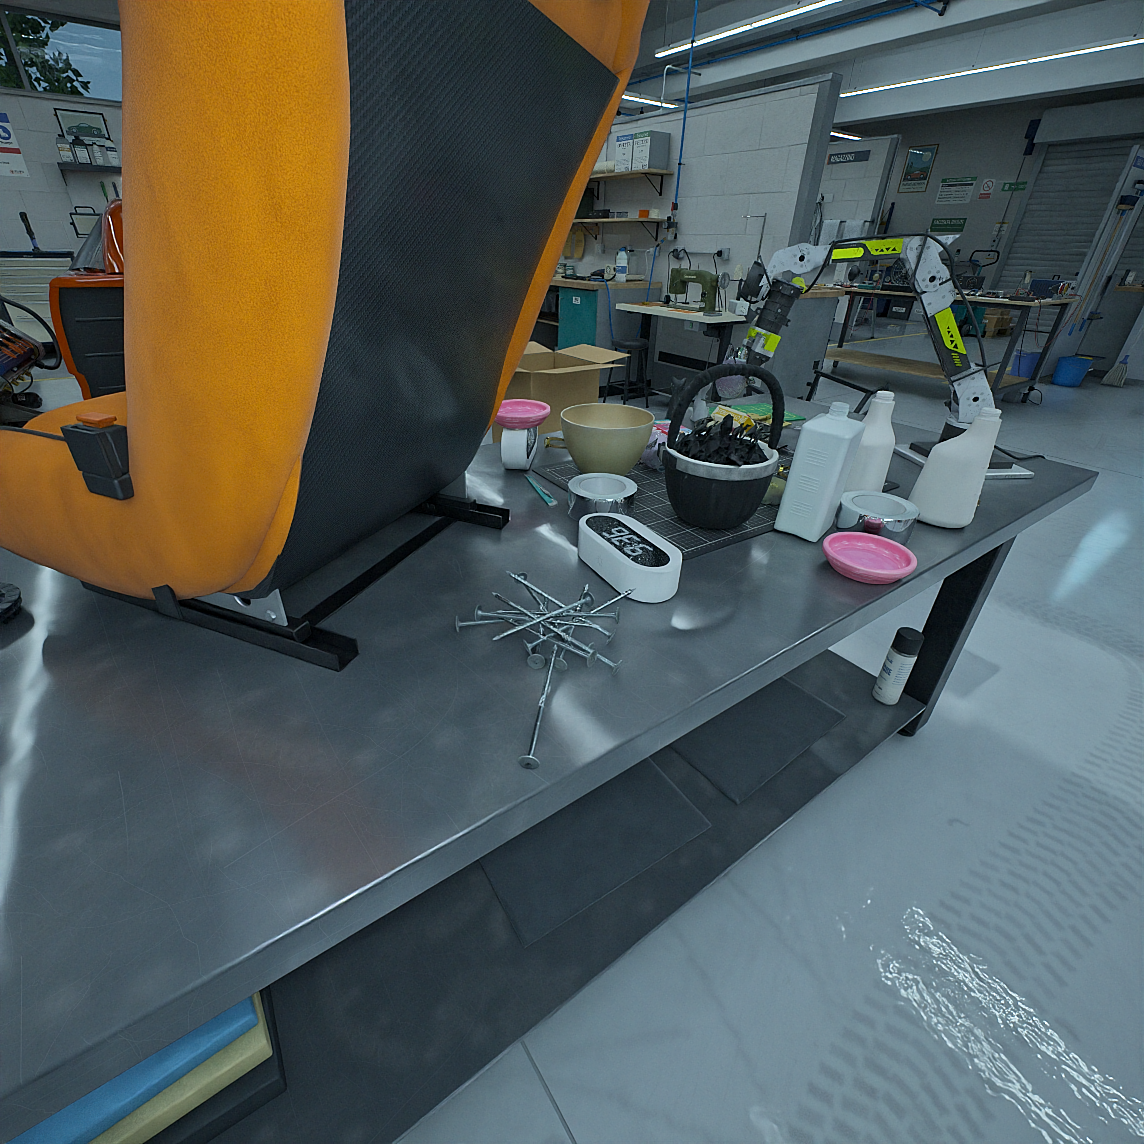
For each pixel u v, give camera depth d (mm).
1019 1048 957
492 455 1227
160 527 511
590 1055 936
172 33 298
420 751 515
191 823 447
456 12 366
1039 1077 924
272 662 617
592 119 611
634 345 4299
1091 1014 1003
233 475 462
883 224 11283
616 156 4524
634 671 618
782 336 4054
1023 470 1182
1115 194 5050
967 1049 955
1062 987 1038
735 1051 945
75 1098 333
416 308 523
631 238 4926
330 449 526
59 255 5512
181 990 349
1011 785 1430
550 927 972
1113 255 5496
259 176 334
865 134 11174
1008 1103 895
